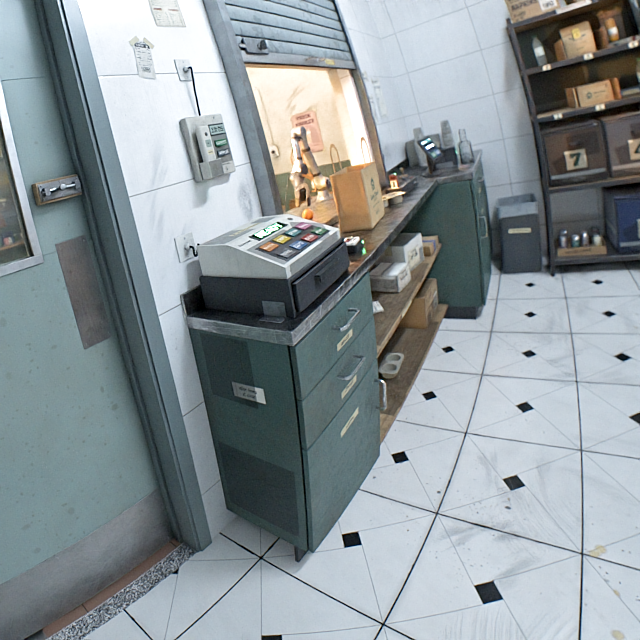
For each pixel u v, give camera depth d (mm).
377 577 699
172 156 1193
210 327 1043
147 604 862
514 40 1667
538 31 1729
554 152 1601
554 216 1858
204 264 1124
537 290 1635
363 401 1017
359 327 1024
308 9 1872
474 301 1727
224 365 1027
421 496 899
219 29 1377
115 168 1057
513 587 467
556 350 1141
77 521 952
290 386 841
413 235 1773
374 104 2341
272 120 3925
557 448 742
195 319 1090
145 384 1076
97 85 1064
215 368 1061
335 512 891
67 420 998
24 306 990
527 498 662
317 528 830
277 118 3869
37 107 1092
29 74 1092
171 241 1144
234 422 1029
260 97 3970
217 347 1039
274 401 890
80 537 945
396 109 2672
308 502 823
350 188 1427
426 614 528
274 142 3964
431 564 653
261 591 806
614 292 1197
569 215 1761
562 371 1016
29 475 909
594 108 1336
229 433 1056
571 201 1741
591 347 1015
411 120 2730
